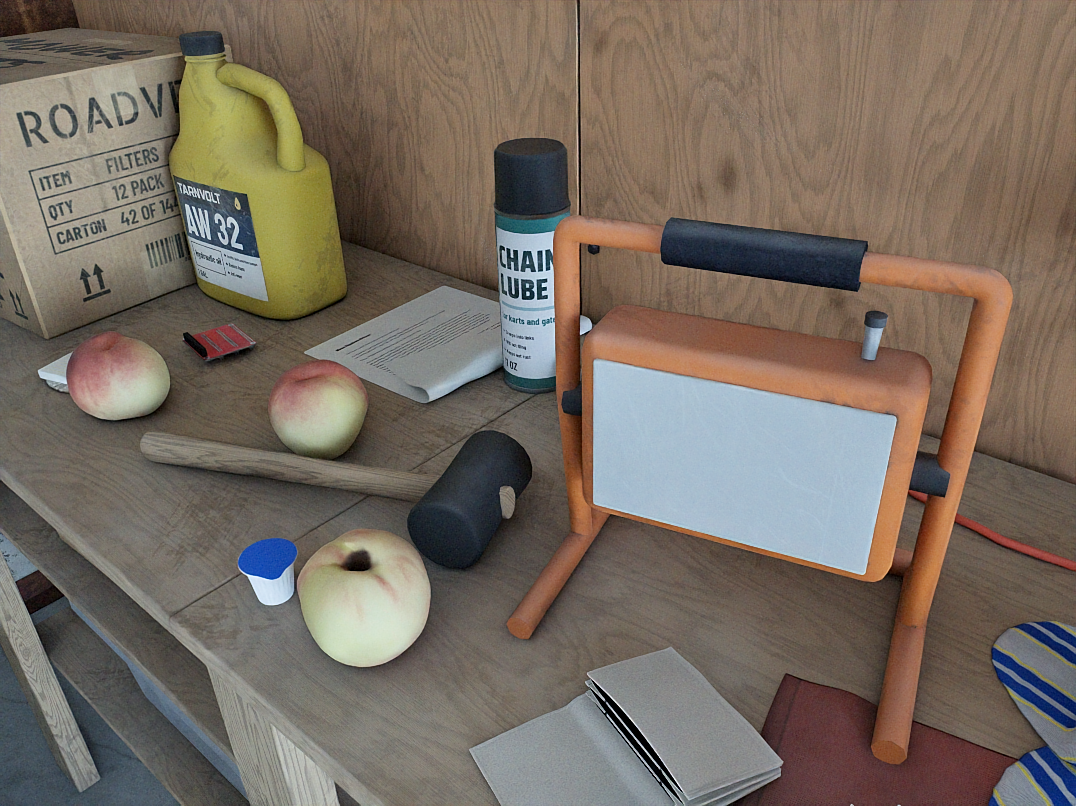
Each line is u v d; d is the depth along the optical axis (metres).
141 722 1.282
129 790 1.530
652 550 0.631
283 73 1.159
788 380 0.452
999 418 0.713
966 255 0.679
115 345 0.784
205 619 0.586
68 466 0.748
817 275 0.436
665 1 0.759
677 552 0.628
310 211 0.943
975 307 0.418
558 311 0.520
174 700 0.967
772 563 0.615
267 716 0.530
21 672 1.395
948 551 0.620
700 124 0.784
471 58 0.932
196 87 0.919
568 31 0.837
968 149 0.648
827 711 0.499
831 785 0.462
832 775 0.466
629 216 0.878
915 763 0.473
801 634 0.557
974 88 0.629
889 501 0.458
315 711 0.518
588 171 0.889
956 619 0.564
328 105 1.123
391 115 1.052
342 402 0.714
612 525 0.657
